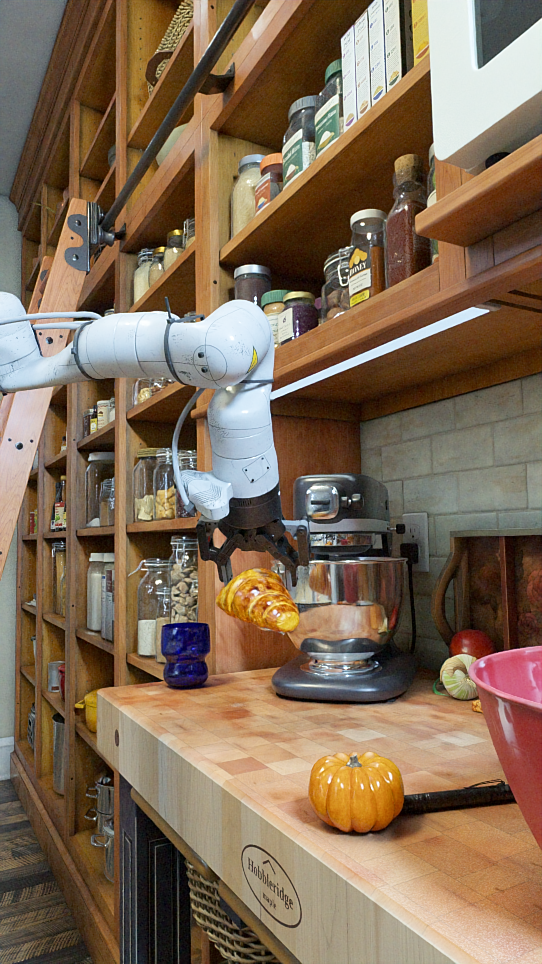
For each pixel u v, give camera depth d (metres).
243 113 1.285
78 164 2.442
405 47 0.852
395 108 0.849
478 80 0.575
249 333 0.653
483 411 1.152
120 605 1.775
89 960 1.848
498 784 0.611
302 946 0.534
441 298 0.699
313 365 0.931
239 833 0.638
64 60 2.494
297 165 1.072
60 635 2.903
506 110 0.547
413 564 1.291
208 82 1.202
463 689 0.987
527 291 0.707
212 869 0.690
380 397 1.393
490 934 0.405
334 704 0.984
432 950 0.405
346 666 1.033
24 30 2.416
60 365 0.747
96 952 1.813
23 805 2.935
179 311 1.798
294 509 1.058
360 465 1.464
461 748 0.767
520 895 0.449
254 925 0.631
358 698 0.970
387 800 0.540
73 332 2.382
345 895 0.485
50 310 1.655
